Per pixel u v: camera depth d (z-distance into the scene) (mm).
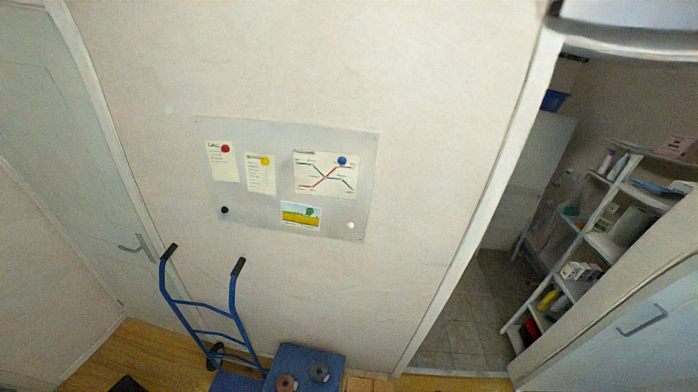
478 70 527
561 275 1348
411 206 753
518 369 1425
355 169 695
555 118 1878
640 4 361
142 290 1312
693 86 1304
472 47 502
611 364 1101
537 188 2256
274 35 539
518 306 2051
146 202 898
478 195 703
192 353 1485
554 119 1884
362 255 893
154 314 1484
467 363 1591
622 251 1051
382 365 1417
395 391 1419
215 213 858
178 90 635
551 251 2406
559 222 2268
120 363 1330
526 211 2413
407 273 919
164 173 804
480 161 646
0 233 930
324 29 522
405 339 1201
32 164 863
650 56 444
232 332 1429
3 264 949
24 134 777
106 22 544
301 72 581
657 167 1422
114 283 1335
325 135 651
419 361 1606
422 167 679
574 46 469
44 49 590
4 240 943
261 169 732
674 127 1356
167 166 786
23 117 734
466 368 1558
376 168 698
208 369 1327
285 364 1107
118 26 547
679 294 752
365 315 1111
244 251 968
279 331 1317
